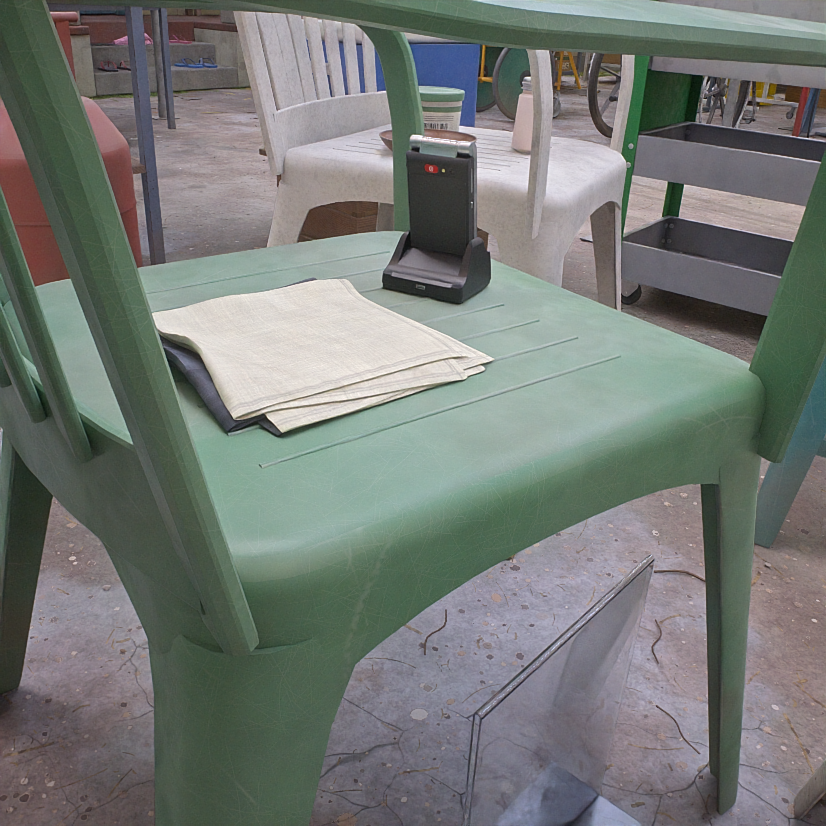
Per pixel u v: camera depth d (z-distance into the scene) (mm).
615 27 261
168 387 262
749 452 559
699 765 786
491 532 417
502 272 730
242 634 333
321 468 412
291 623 360
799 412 539
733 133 1957
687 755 796
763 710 850
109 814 714
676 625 965
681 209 2907
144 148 1938
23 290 288
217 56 5865
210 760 376
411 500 391
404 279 649
